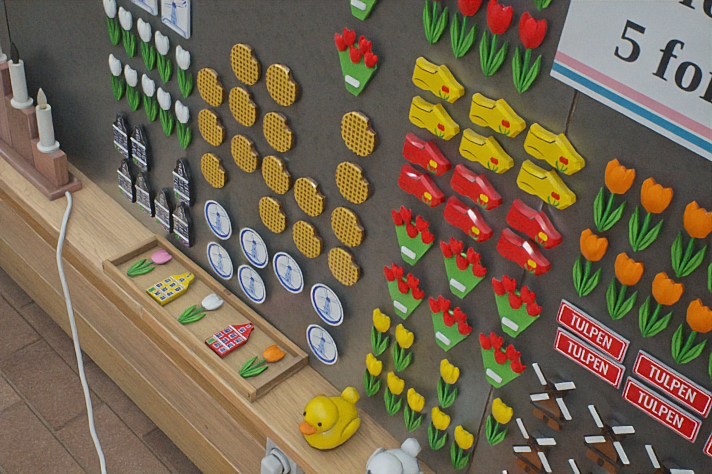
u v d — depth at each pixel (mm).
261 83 1043
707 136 672
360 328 1096
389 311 1041
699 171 691
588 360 843
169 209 1306
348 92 941
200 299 1287
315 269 1115
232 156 1147
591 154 755
